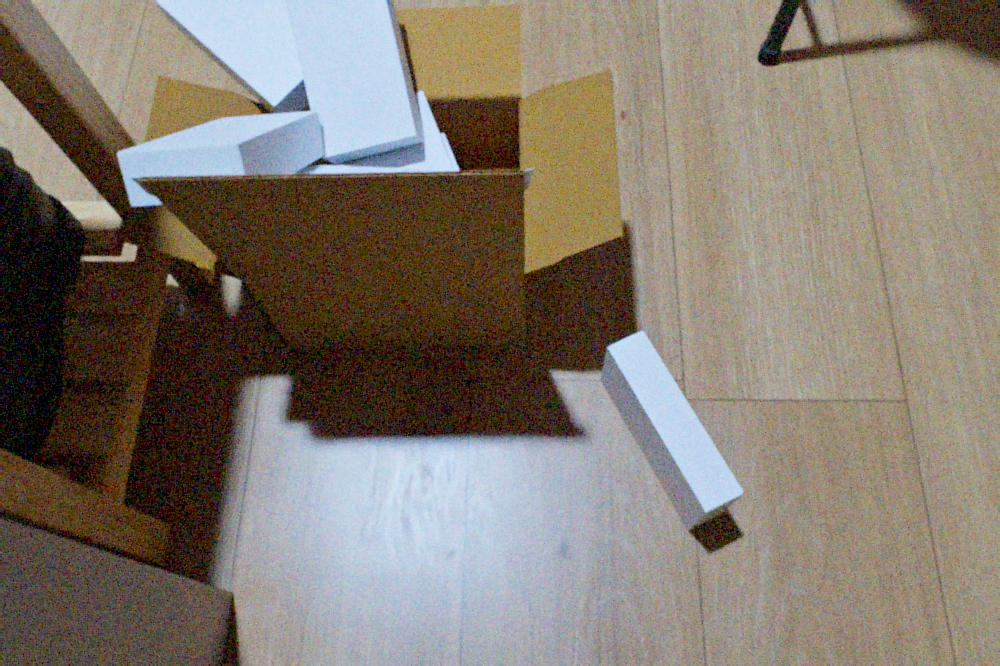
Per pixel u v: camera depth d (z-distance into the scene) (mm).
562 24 1058
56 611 497
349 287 751
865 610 764
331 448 845
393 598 784
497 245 659
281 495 828
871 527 794
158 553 790
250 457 845
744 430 837
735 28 1045
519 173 538
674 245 925
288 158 656
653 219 939
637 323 888
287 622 779
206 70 1050
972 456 818
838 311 885
